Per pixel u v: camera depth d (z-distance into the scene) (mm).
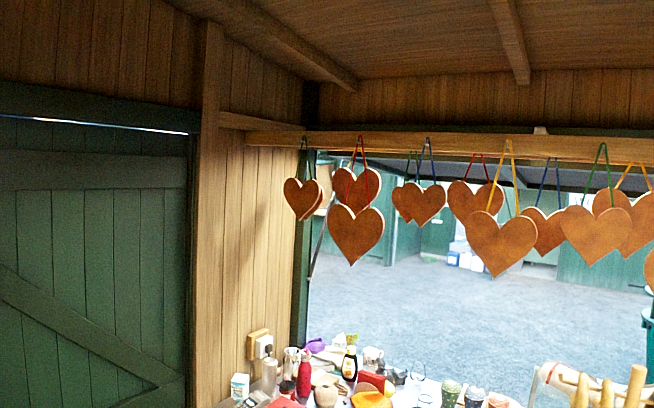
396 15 1175
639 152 891
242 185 1666
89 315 1150
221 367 1657
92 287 1153
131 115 1143
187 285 1455
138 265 1285
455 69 1536
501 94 1482
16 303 951
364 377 1663
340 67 1677
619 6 906
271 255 1874
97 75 1101
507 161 1515
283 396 1520
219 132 1529
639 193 2058
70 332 1083
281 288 1965
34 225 997
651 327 3142
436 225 8531
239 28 1416
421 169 2443
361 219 1304
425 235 8681
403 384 1810
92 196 1131
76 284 1110
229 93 1550
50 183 1004
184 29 1336
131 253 1259
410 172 2732
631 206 1047
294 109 1910
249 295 1770
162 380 1377
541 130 1278
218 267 1595
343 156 1950
